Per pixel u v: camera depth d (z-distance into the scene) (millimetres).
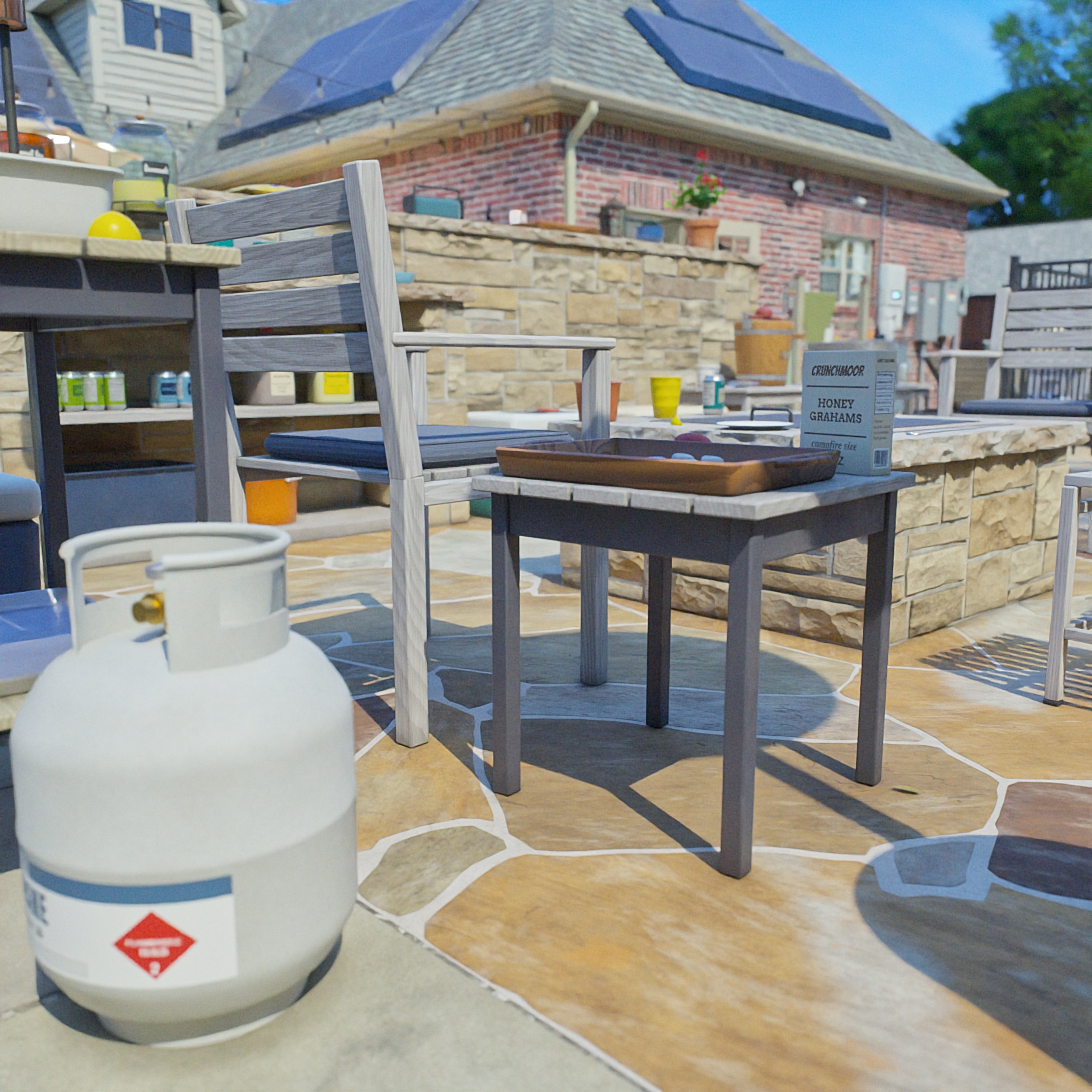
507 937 1146
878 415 1437
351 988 1051
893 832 1403
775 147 10703
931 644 2349
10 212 1239
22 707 947
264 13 18333
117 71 14214
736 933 1153
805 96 11728
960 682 2066
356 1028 988
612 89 9100
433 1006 1022
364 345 1627
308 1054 951
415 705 1702
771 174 11132
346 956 1108
